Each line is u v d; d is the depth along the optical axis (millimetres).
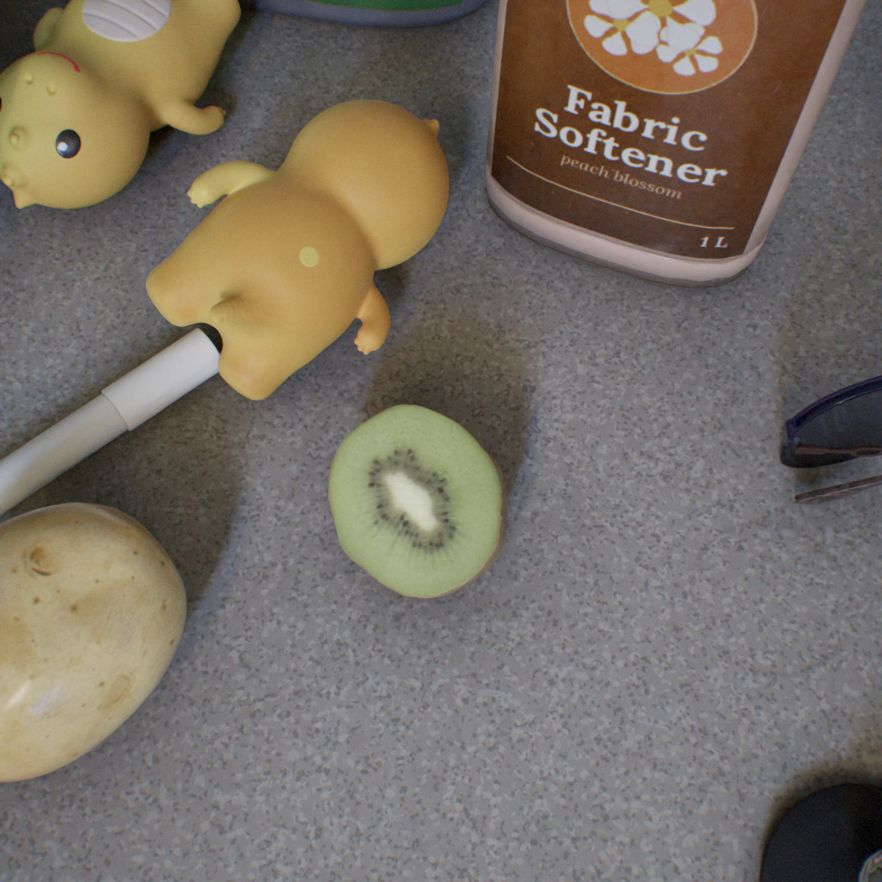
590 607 355
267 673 345
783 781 331
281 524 367
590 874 320
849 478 375
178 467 375
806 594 357
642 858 322
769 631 352
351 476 343
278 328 355
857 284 410
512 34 339
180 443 379
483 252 415
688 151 342
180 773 332
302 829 325
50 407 385
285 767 333
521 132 369
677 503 371
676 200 363
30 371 391
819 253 416
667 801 329
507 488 373
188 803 328
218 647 349
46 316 401
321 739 336
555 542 365
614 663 347
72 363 393
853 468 377
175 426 382
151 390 370
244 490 372
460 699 342
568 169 370
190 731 337
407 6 448
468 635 351
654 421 384
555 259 413
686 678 345
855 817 319
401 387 389
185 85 412
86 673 293
